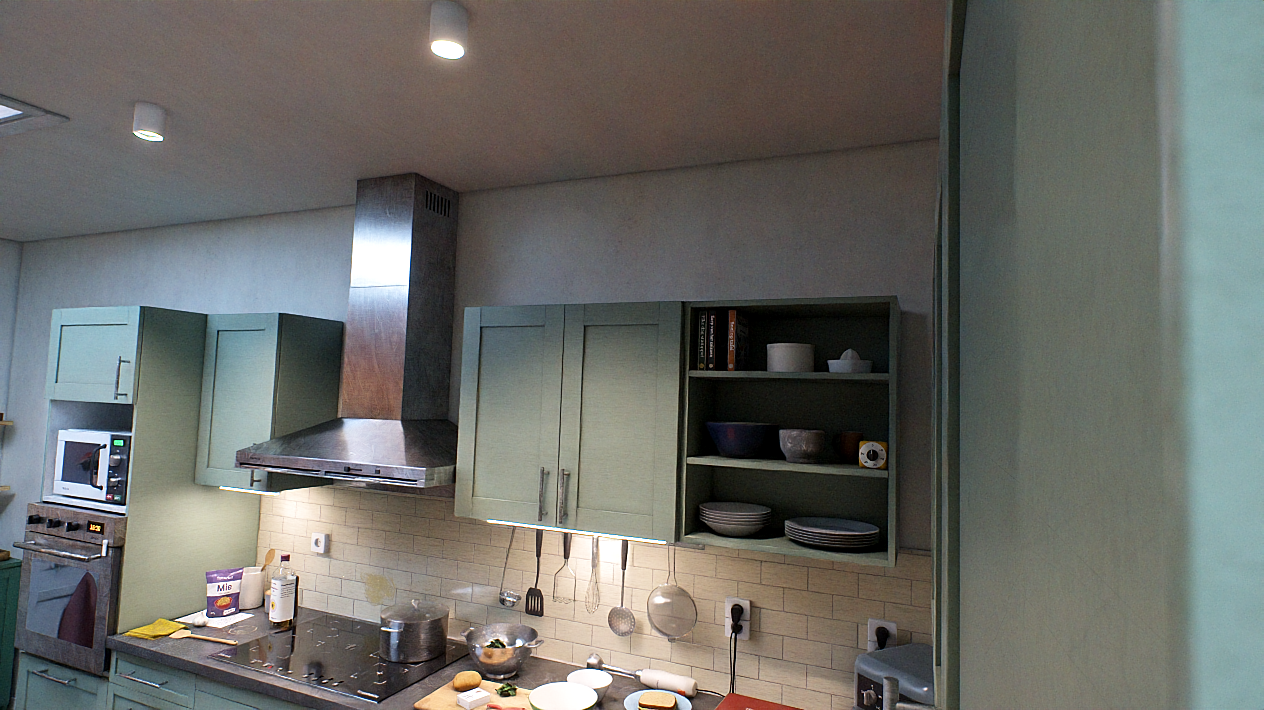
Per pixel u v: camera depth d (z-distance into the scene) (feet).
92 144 7.838
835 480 6.929
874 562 5.867
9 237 13.158
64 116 7.020
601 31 5.056
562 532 8.151
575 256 8.431
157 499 8.887
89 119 7.093
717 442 6.733
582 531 6.902
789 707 6.261
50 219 11.568
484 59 5.538
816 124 6.592
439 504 8.933
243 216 10.915
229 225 11.088
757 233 7.522
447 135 7.196
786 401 7.190
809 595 6.976
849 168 7.176
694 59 5.422
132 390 8.611
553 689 6.682
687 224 7.865
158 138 6.823
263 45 5.434
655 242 8.010
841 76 5.618
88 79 6.154
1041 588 0.269
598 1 4.675
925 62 5.345
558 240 8.548
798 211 7.358
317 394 9.487
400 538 9.148
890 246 6.950
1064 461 0.225
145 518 8.751
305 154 7.928
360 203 8.765
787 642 7.027
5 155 8.329
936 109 6.174
